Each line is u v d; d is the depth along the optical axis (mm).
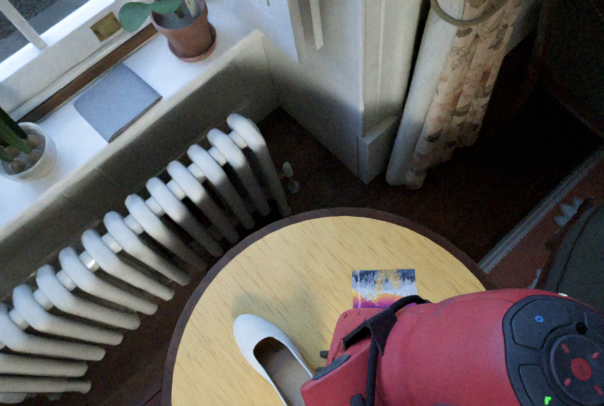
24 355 1124
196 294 909
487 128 1625
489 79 1251
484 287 854
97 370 1467
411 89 1148
